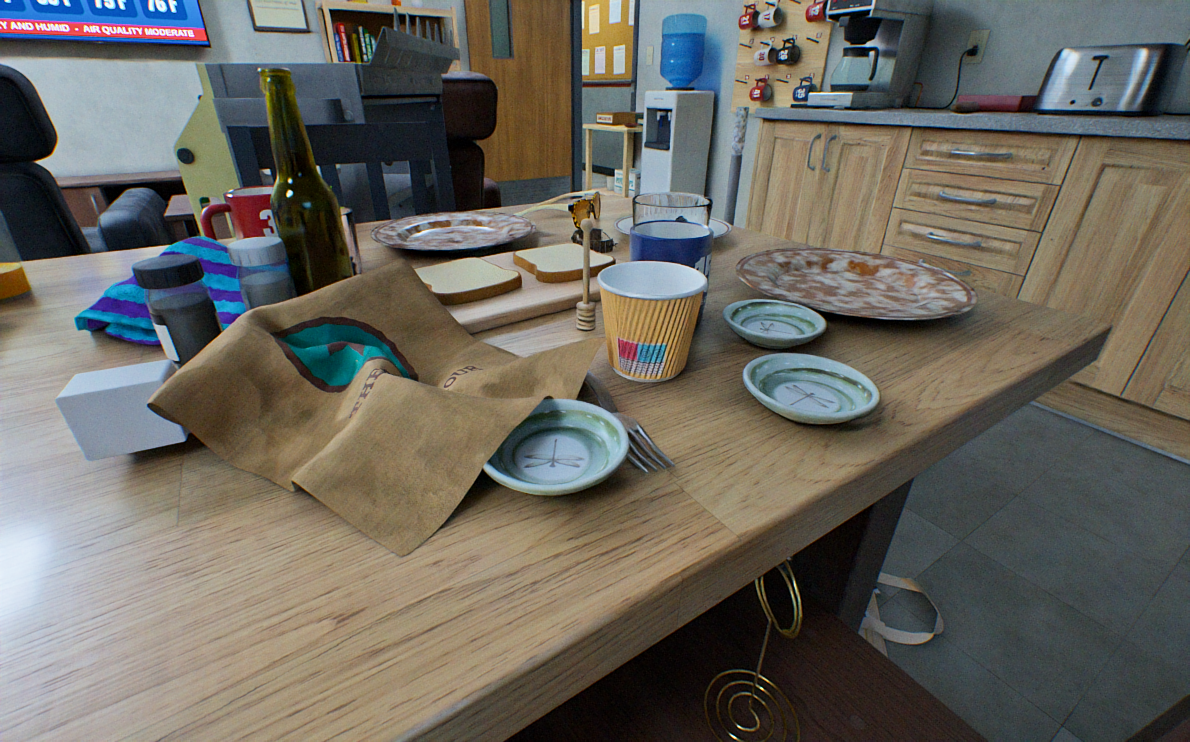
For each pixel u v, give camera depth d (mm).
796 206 2386
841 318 565
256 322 393
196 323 436
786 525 308
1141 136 1403
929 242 1947
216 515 302
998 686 970
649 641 273
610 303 418
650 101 3329
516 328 541
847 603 660
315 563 272
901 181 1975
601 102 6581
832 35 2626
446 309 509
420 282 502
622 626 253
